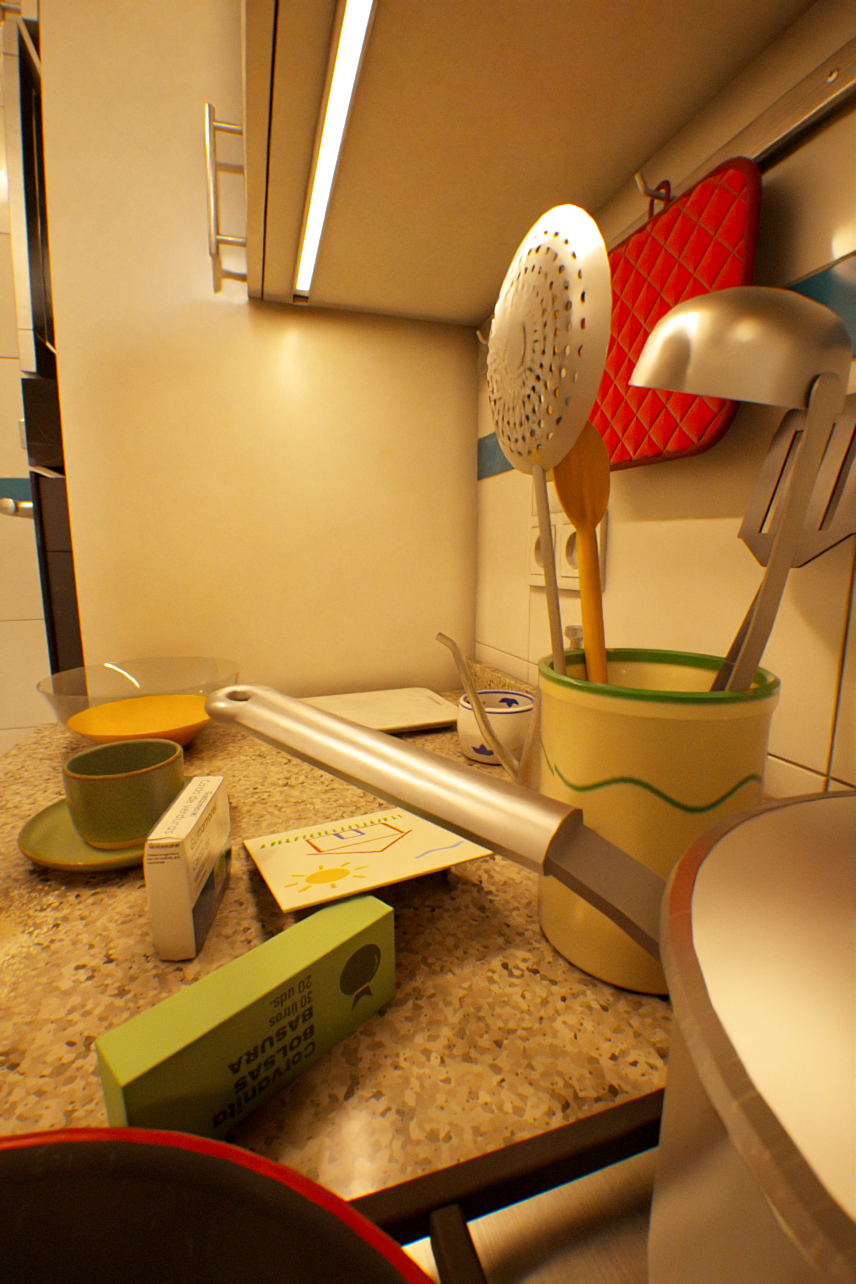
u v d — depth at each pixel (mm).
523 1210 169
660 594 470
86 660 706
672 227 382
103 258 642
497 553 783
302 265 601
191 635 743
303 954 227
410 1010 257
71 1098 209
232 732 670
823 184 314
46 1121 199
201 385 699
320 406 750
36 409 648
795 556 301
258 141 426
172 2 618
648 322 410
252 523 746
